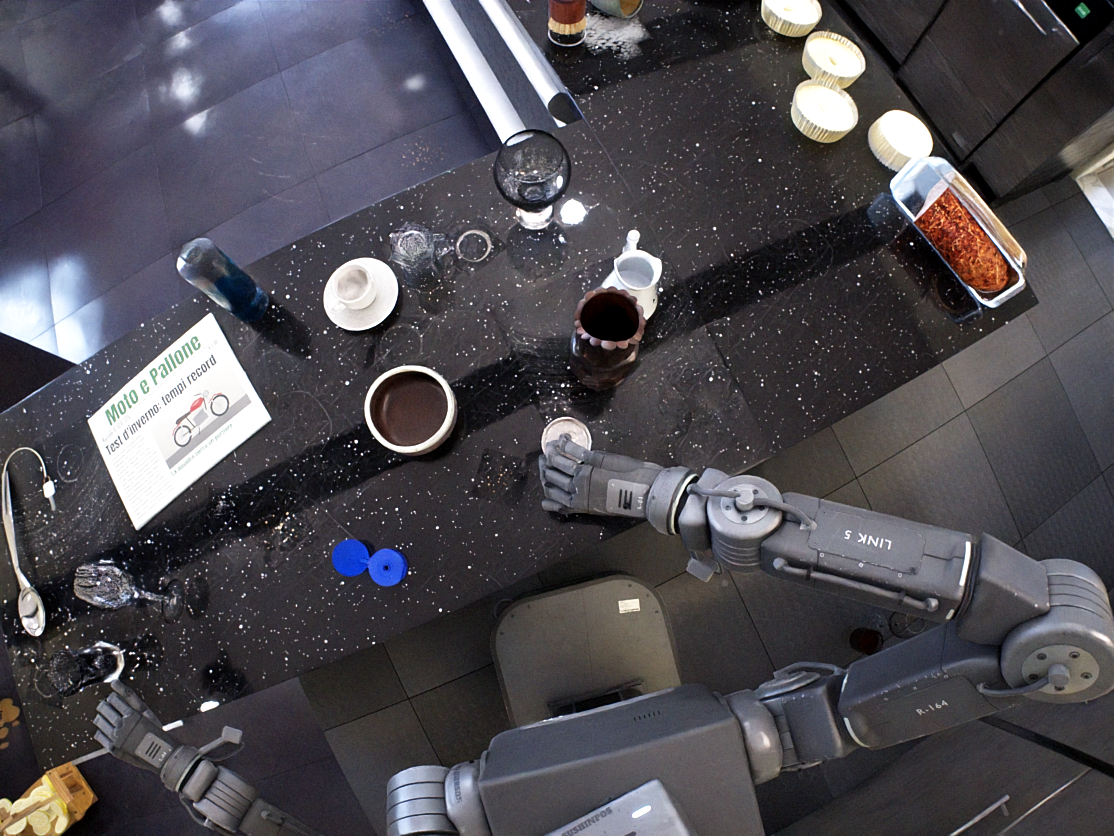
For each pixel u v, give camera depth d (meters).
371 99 2.027
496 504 0.816
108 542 0.795
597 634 1.426
